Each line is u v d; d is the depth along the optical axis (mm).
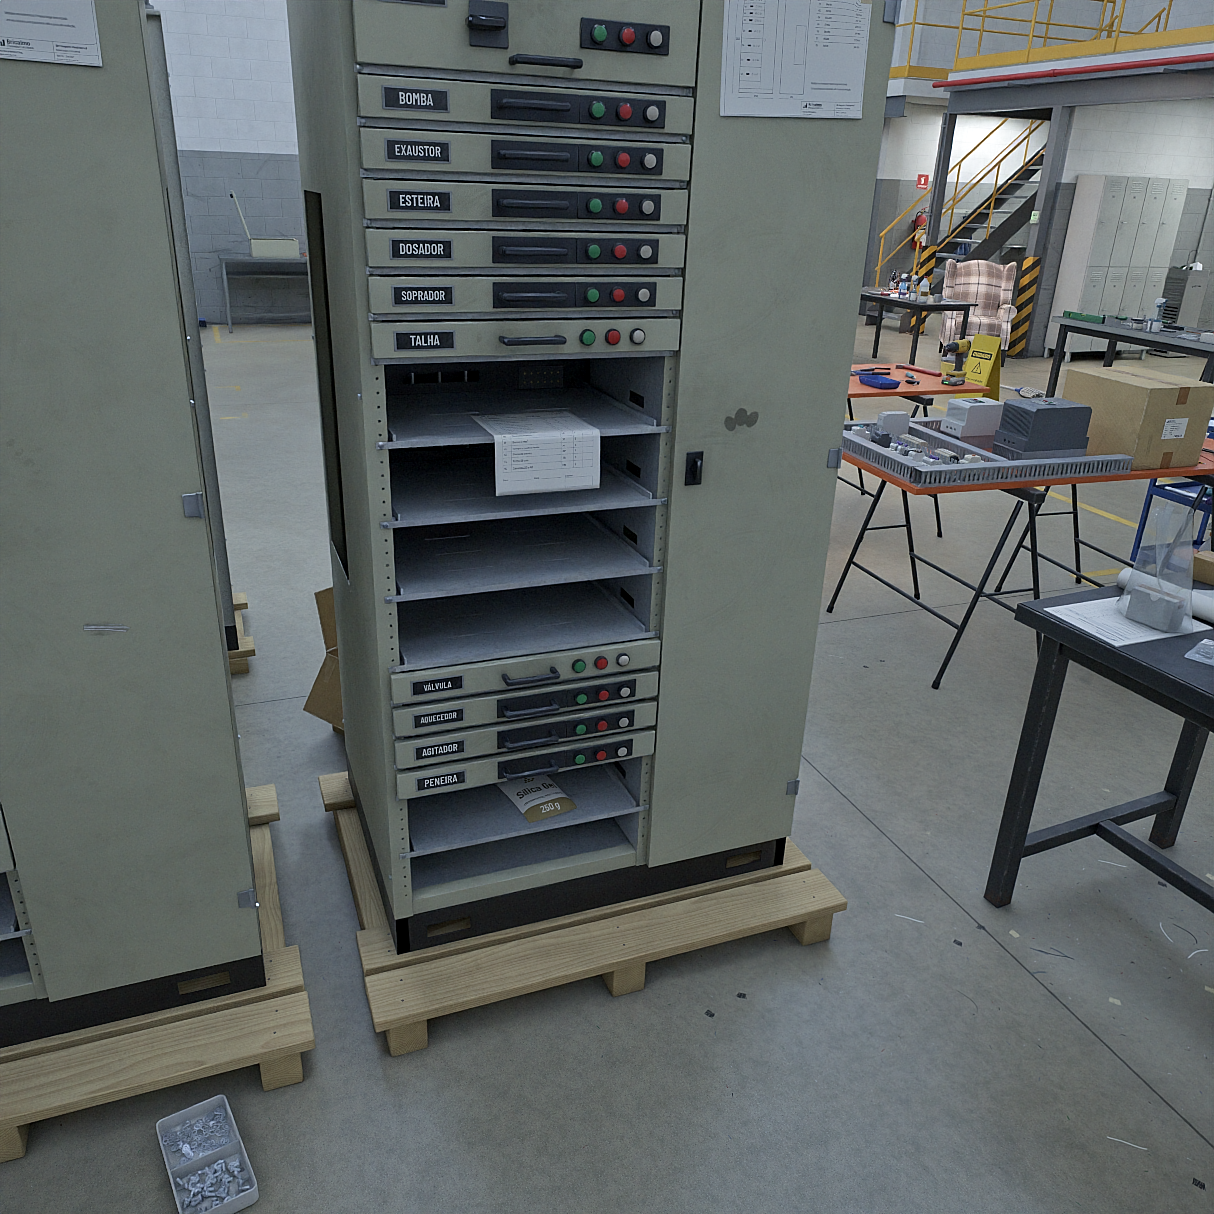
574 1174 1899
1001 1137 2006
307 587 4506
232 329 11465
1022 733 2481
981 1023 2279
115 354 1569
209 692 1834
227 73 10881
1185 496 4661
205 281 11570
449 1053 2150
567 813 2306
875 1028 2255
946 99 13183
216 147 11106
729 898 2465
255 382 8715
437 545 2182
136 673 1772
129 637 1743
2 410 1542
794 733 2408
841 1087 2104
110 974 1980
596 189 1745
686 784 2343
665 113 1736
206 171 11158
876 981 2389
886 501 6057
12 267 1476
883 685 3813
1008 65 11089
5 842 1802
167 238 1535
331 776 2899
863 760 3308
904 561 5091
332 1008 2254
